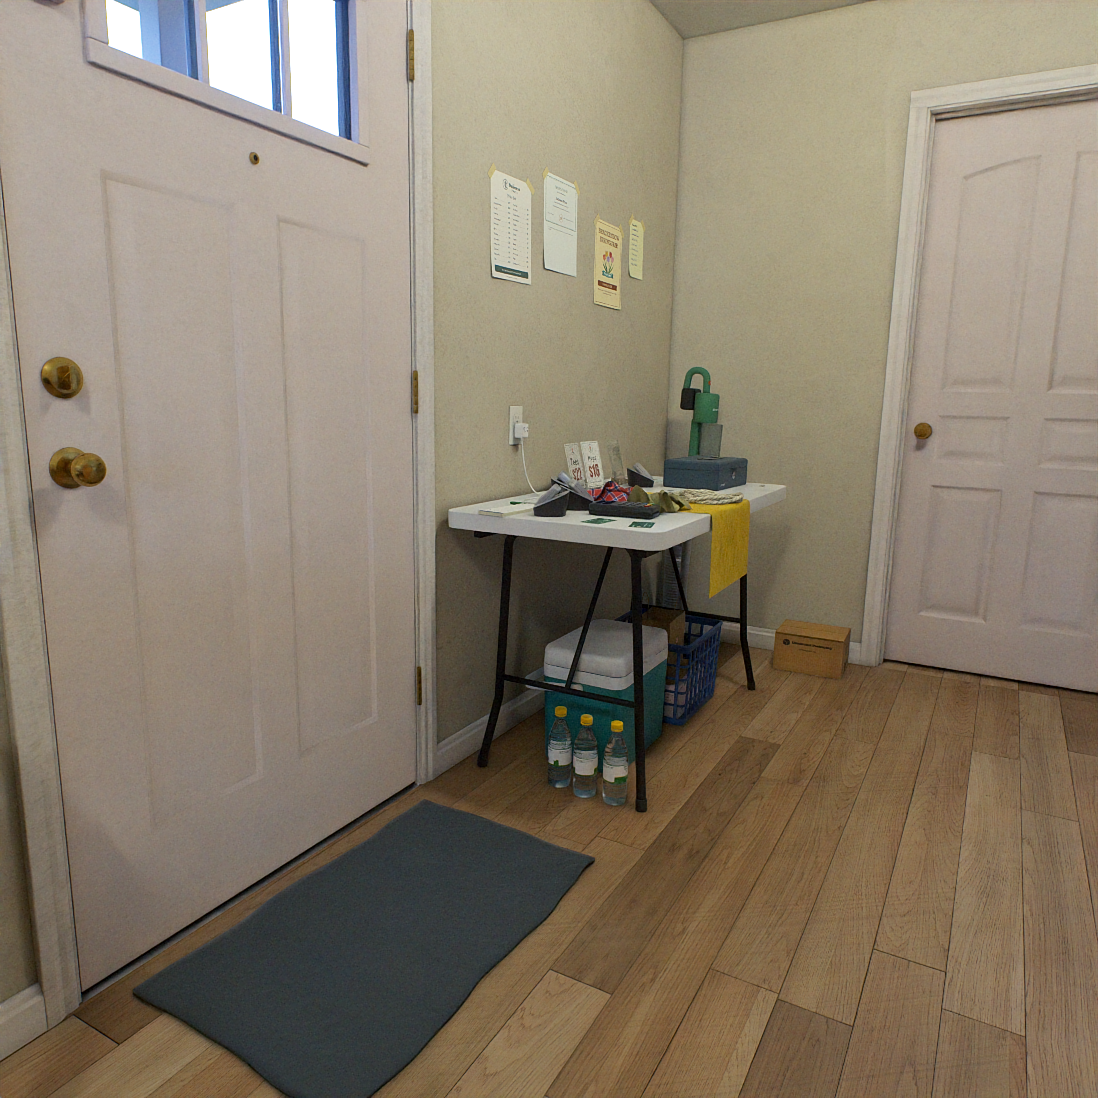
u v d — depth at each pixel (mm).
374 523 1929
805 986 1465
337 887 1717
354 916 1627
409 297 1954
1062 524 2922
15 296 1191
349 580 1876
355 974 1463
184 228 1418
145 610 1434
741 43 3127
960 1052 1323
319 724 1839
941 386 3044
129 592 1398
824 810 2093
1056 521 2929
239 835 1668
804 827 2008
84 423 1300
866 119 2957
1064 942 1597
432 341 2020
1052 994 1456
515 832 1942
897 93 2897
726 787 2206
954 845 1938
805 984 1470
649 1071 1274
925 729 2620
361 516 1892
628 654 2245
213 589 1550
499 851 1866
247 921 1598
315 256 1685
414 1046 1302
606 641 2357
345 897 1687
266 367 1603
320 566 1790
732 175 3217
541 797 2133
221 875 1638
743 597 2863
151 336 1385
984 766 2362
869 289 3037
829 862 1858
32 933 1310
